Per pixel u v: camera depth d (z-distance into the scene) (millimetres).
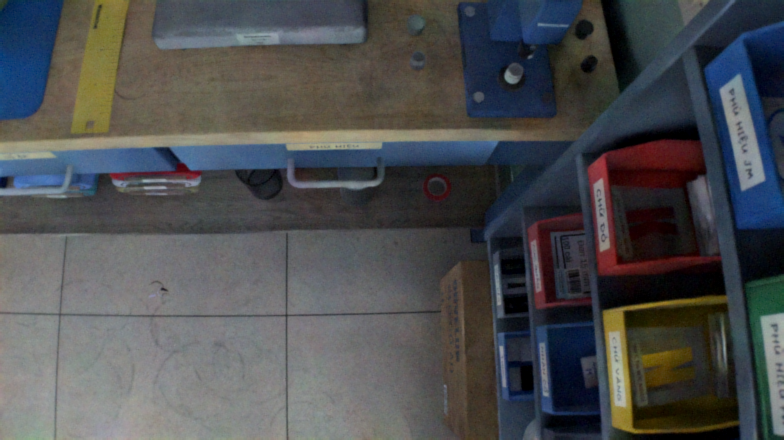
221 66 655
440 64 669
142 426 1251
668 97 374
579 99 667
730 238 274
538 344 619
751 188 259
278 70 657
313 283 1366
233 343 1317
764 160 248
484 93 644
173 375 1289
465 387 1031
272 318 1338
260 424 1270
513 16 613
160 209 1221
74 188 1148
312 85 654
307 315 1345
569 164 518
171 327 1319
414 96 656
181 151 690
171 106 639
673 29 602
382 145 698
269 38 633
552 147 727
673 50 321
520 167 1268
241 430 1264
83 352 1289
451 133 655
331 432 1274
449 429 1288
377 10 686
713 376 432
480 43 662
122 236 1372
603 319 445
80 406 1253
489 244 851
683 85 355
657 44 642
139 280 1345
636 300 452
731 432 425
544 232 657
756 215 256
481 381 1034
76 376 1272
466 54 657
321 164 761
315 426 1276
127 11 670
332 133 644
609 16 771
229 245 1380
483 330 1060
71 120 628
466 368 1039
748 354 256
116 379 1277
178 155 703
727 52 273
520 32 646
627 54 724
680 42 313
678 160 451
